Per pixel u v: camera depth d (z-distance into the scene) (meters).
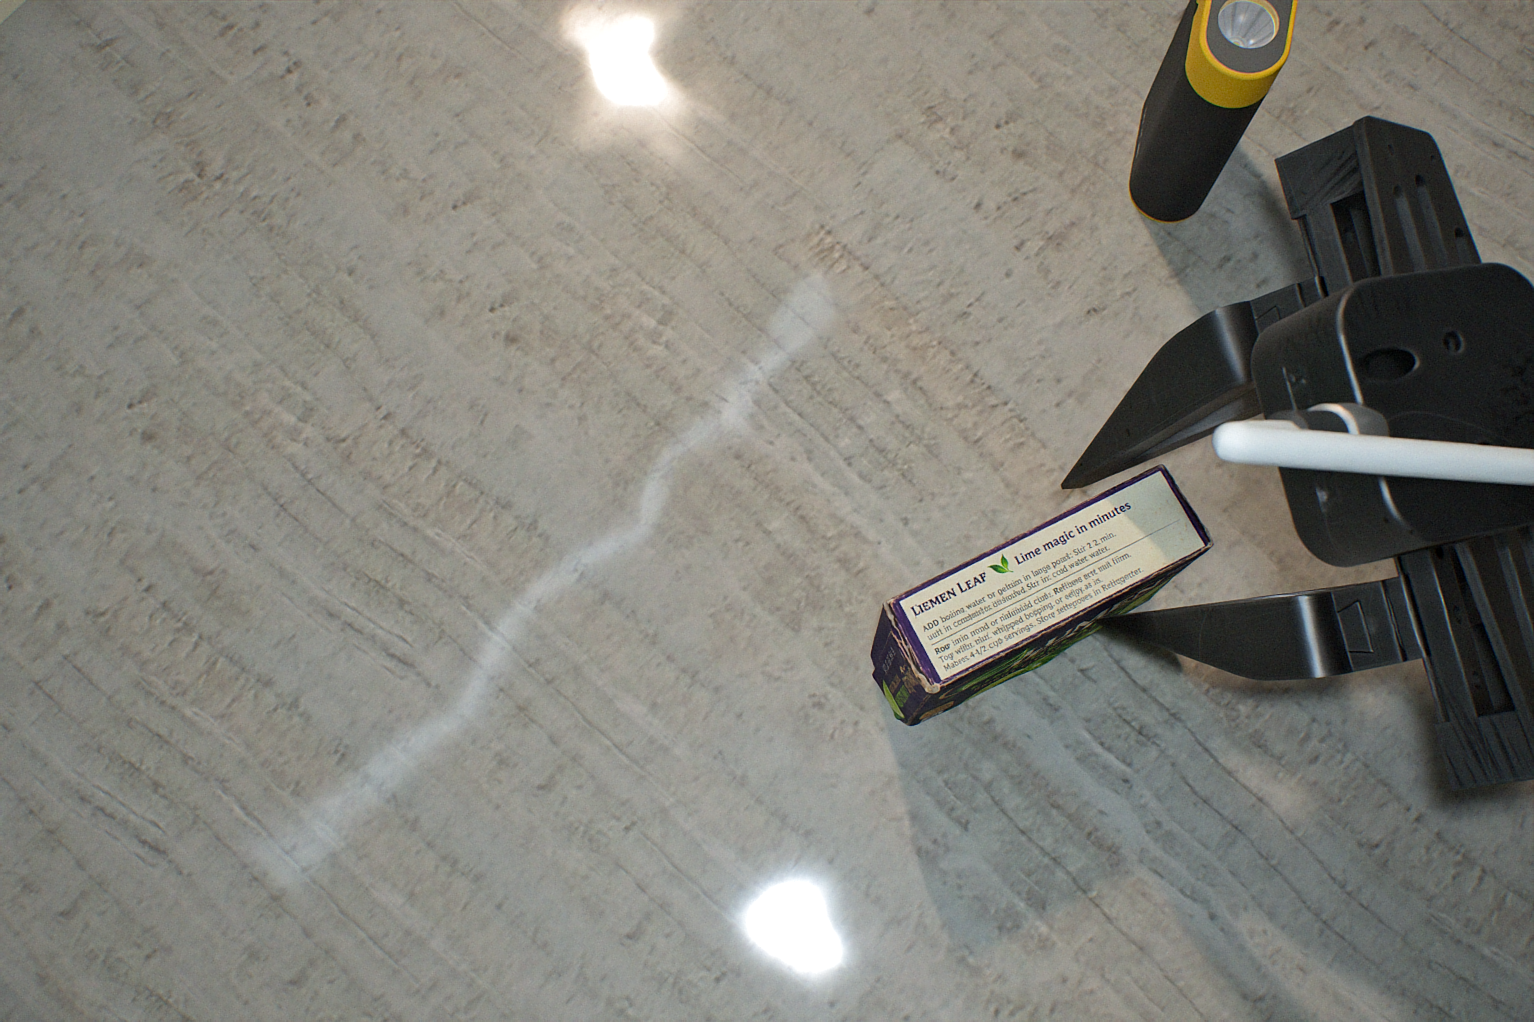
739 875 0.482
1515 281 0.292
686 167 0.543
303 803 0.488
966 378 0.523
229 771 0.491
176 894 0.481
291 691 0.497
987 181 0.541
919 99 0.549
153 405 0.521
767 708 0.495
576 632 0.502
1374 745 0.492
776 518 0.511
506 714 0.495
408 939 0.478
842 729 0.494
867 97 0.549
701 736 0.493
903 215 0.538
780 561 0.507
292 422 0.520
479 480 0.514
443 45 0.555
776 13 0.558
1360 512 0.279
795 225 0.537
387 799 0.488
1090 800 0.488
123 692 0.497
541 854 0.484
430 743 0.493
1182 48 0.479
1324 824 0.486
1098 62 0.553
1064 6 0.558
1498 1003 0.473
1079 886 0.482
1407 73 0.552
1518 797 0.488
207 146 0.545
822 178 0.542
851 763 0.491
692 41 0.555
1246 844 0.485
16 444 0.518
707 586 0.505
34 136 0.546
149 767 0.491
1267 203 0.539
